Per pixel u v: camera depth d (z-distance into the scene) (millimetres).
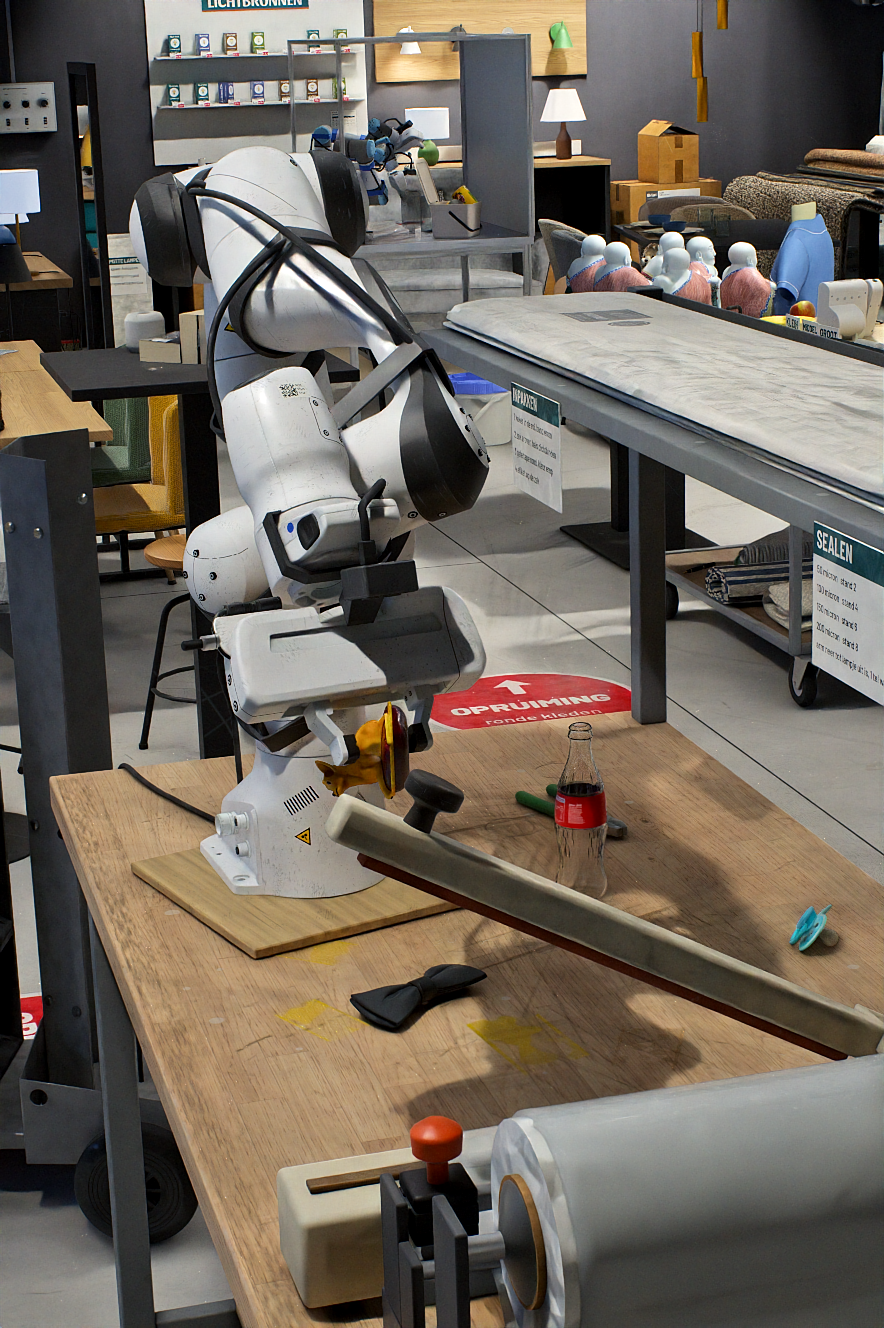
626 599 7075
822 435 1748
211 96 12883
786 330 2384
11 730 5950
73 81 7486
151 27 12703
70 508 3499
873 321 6352
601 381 2130
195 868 2377
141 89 12788
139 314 5184
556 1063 1938
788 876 2337
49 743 3370
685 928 2213
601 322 2410
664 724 2847
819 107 13890
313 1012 2051
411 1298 1424
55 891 3442
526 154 10040
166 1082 1929
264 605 1731
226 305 1899
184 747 5764
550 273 13272
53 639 3309
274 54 12809
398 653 1742
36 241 12837
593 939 1581
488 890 1550
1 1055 3702
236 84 12904
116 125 12799
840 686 6101
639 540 2786
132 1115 2788
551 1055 1953
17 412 6093
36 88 12567
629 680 6217
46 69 12625
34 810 3433
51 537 3263
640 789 2613
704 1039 1974
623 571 7430
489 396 9578
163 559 5561
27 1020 4203
